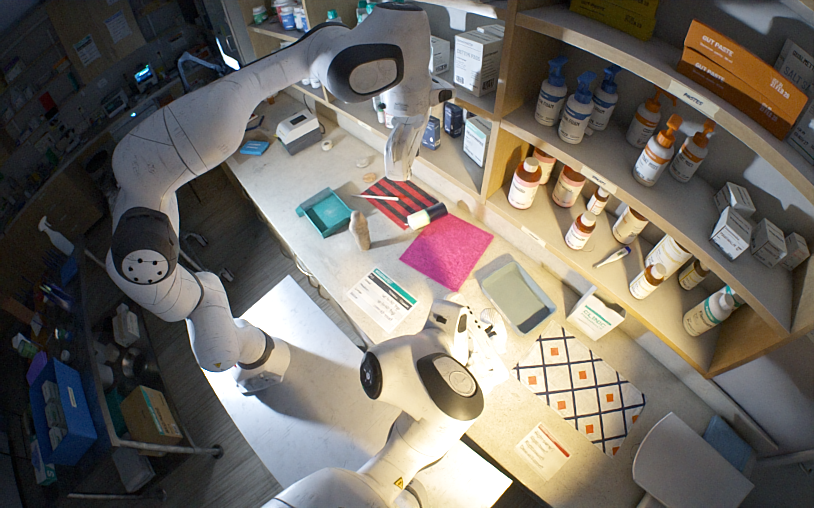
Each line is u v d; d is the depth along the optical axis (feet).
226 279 6.749
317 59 1.273
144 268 1.041
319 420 2.587
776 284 1.067
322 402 2.684
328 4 2.627
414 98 1.509
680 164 1.451
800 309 0.884
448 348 1.547
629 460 2.205
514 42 1.436
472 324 1.918
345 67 1.178
